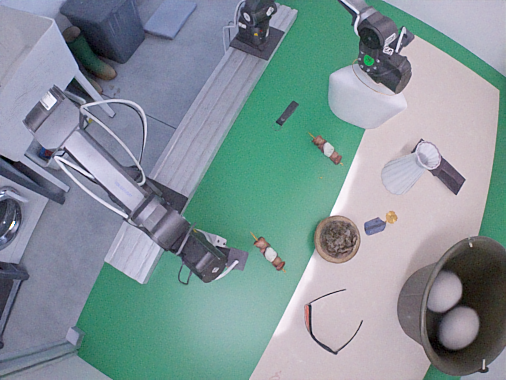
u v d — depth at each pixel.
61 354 0.670
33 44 1.324
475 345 0.630
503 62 0.966
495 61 0.991
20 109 1.089
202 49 1.965
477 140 0.939
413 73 0.993
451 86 0.987
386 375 0.766
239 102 0.908
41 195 1.624
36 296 1.583
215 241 0.633
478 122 0.957
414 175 0.773
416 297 0.683
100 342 0.782
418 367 0.769
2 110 0.987
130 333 0.792
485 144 0.937
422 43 1.029
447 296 0.710
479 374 0.681
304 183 0.896
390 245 0.856
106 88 1.897
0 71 1.277
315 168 0.906
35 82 1.101
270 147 0.919
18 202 1.391
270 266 0.842
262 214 0.874
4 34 1.185
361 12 0.528
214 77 0.927
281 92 0.962
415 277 0.767
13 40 1.258
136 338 0.789
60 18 1.622
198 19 2.029
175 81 1.906
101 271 0.830
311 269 0.840
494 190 0.899
